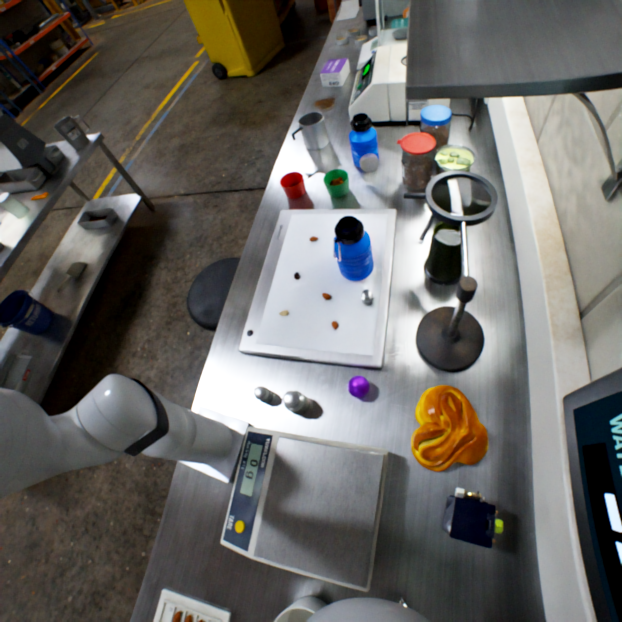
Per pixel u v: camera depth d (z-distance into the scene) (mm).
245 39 3136
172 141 3128
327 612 112
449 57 222
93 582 1370
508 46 215
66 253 2321
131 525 1461
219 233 2281
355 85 1087
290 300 769
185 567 559
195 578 546
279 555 485
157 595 544
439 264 682
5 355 1953
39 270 2649
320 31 3765
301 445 566
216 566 550
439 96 214
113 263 2417
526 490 505
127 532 1448
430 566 485
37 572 1446
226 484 622
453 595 460
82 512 1540
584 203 430
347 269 721
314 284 775
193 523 596
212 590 532
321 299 752
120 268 2367
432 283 735
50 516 1565
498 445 550
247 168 2578
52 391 1967
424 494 541
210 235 2293
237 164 2638
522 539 474
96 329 2131
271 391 696
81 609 1329
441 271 696
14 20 5416
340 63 1222
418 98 219
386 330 688
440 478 548
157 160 3011
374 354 666
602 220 385
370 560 469
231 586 529
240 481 591
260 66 3465
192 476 643
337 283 763
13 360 1892
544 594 359
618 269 350
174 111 3494
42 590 1403
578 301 440
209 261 2173
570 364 398
